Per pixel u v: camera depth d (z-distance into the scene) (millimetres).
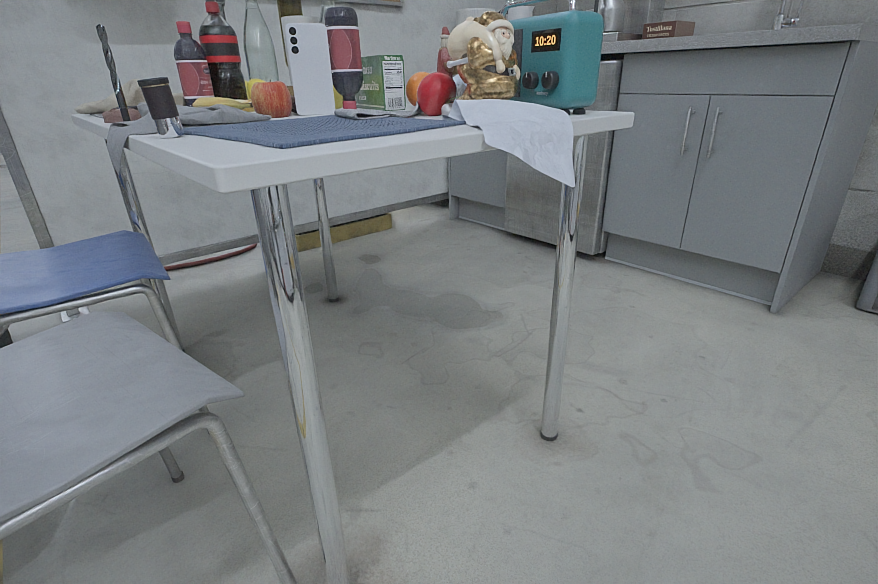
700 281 1915
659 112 1781
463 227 2734
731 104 1597
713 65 1603
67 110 1609
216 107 785
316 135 566
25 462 515
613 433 1149
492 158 2488
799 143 1488
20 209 3420
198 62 1078
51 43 1532
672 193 1833
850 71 1350
